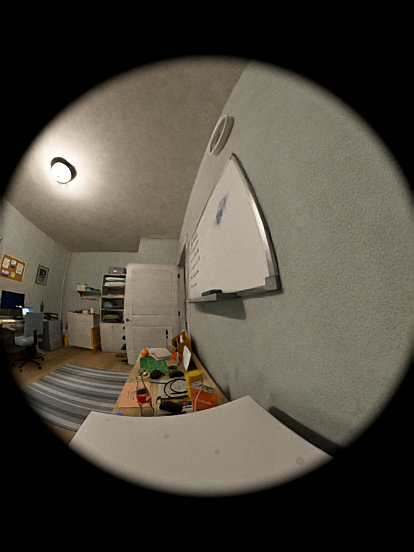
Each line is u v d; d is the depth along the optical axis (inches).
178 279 92.79
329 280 4.80
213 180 23.52
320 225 5.12
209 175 26.66
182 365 24.72
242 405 5.71
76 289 83.09
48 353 29.51
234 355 13.81
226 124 12.76
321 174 4.05
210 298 14.15
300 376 5.24
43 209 26.00
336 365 3.30
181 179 46.55
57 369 23.17
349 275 3.65
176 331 80.62
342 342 3.44
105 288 91.84
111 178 35.30
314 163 4.17
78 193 33.51
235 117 11.53
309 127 2.91
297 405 4.35
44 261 47.38
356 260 3.25
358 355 2.34
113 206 52.88
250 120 8.37
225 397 13.02
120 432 2.19
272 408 6.17
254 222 10.77
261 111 5.97
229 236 15.71
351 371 2.33
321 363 4.22
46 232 43.46
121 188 43.06
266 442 2.14
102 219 60.03
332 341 4.03
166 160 35.21
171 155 33.30
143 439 2.29
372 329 2.06
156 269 86.71
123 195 47.81
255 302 11.22
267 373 8.18
